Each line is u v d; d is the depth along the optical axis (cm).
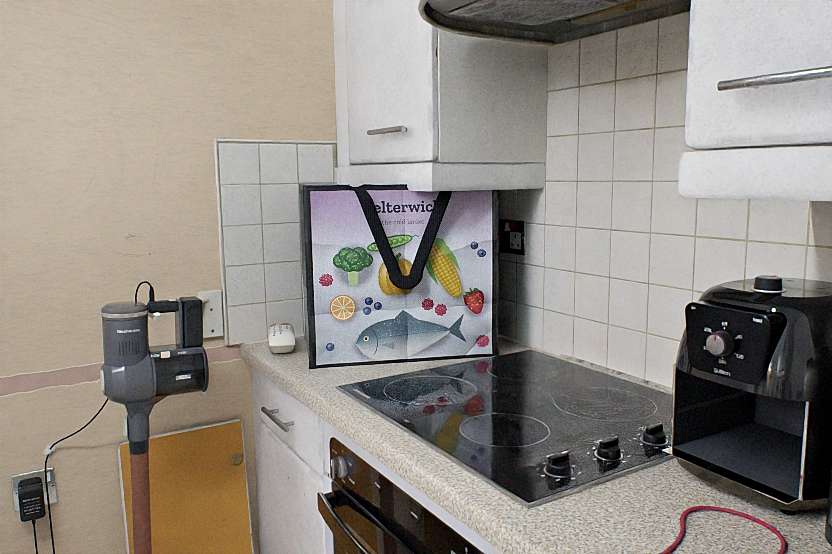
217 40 158.5
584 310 147.4
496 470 93.9
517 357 151.8
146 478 144.8
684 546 75.3
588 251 144.9
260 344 169.0
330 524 122.7
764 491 81.6
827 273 102.8
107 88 147.5
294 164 171.3
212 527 167.2
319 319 146.2
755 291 85.4
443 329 152.1
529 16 129.6
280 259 172.3
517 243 164.0
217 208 162.8
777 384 79.0
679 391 94.5
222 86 160.4
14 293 142.9
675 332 127.5
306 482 143.0
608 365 142.8
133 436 142.0
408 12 140.6
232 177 163.4
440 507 97.2
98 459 155.7
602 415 114.8
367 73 158.3
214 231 163.5
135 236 154.2
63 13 141.5
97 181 148.7
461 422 112.3
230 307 167.0
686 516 81.9
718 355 82.6
